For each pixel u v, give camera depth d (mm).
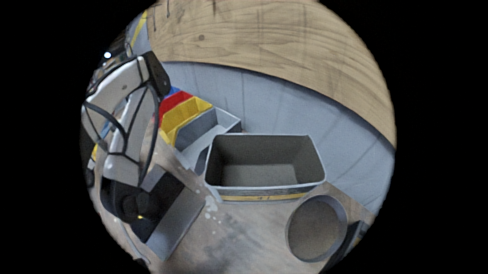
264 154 265
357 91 105
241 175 285
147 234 163
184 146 340
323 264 111
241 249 177
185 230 193
